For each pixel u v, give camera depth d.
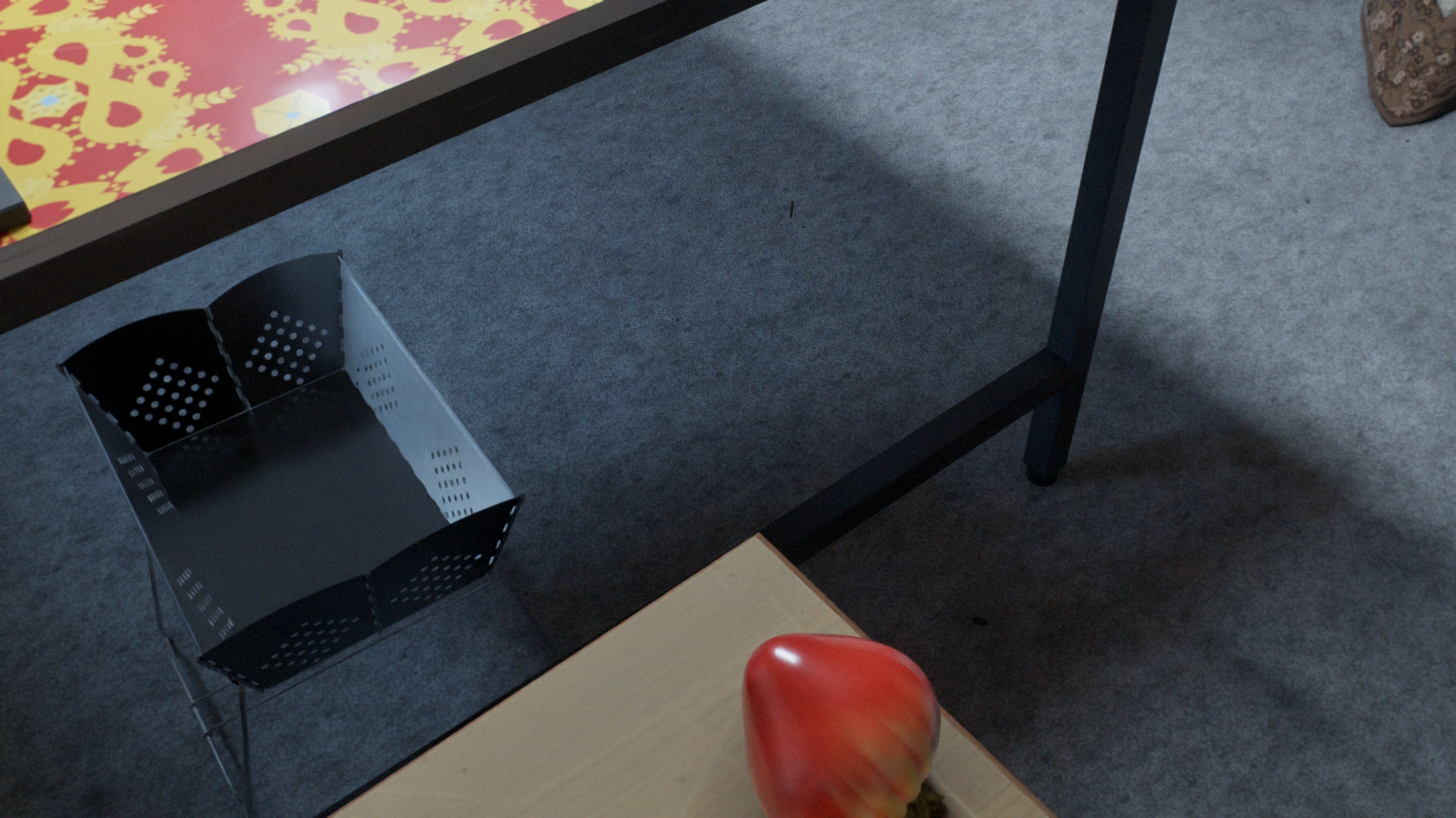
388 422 1.458
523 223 2.083
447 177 2.164
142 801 1.437
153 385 1.421
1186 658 1.543
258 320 1.456
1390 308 1.932
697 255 2.028
